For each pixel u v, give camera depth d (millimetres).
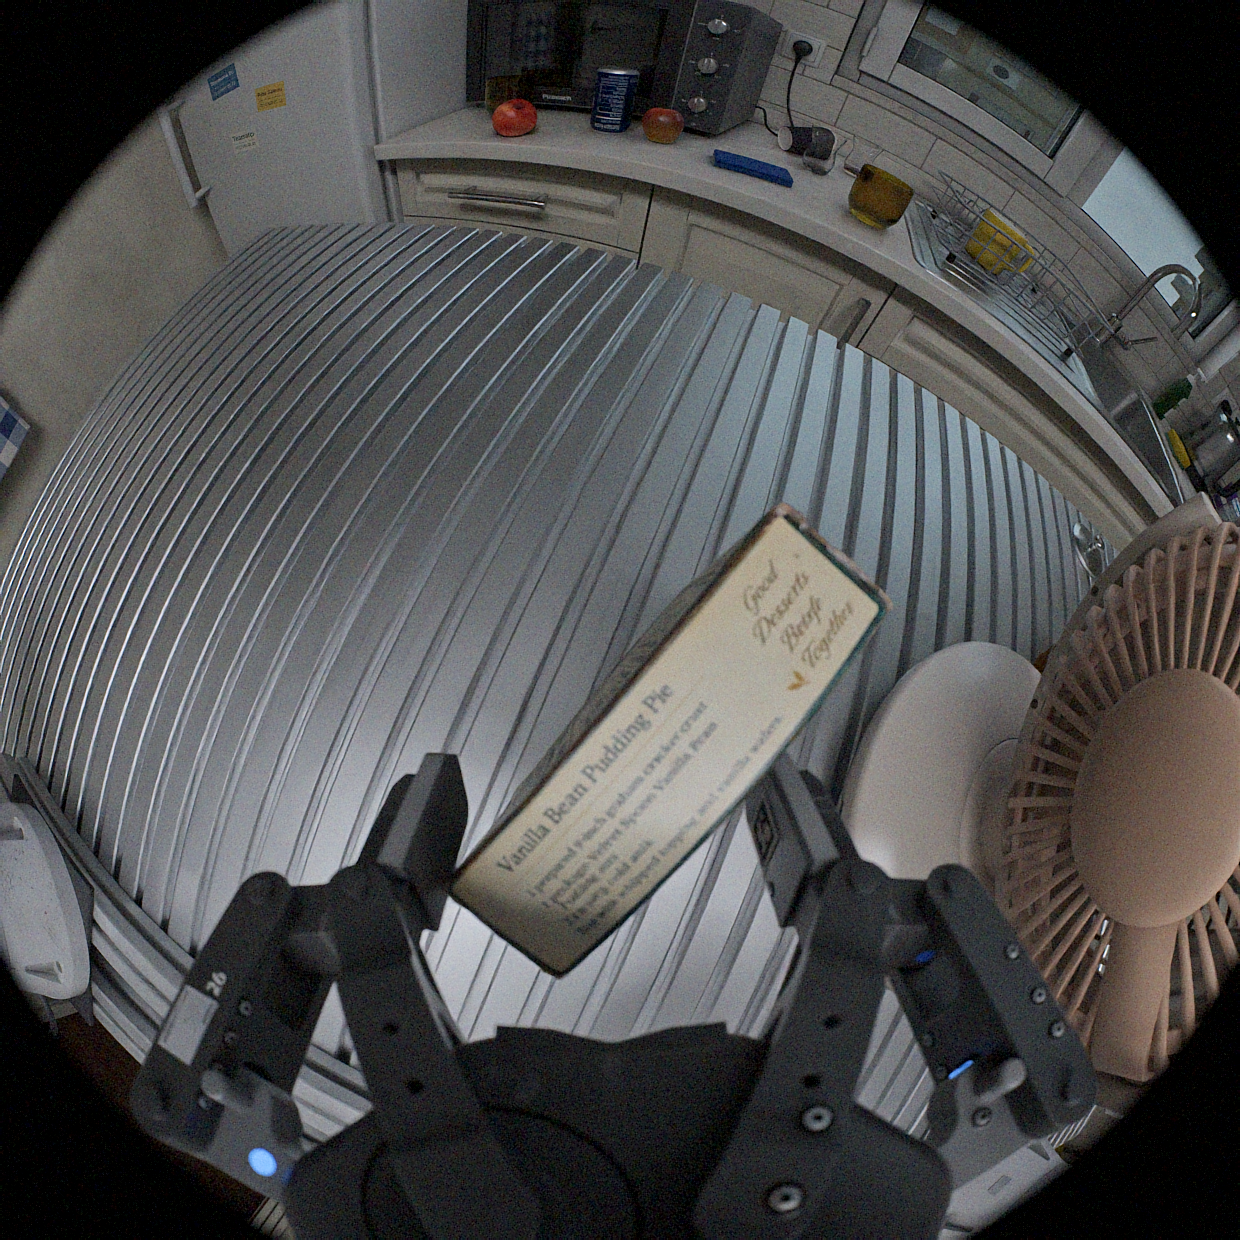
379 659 265
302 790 225
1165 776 68
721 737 93
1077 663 139
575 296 375
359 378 309
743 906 249
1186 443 498
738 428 331
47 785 175
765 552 98
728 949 240
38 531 227
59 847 134
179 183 358
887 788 217
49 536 230
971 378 528
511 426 318
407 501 284
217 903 192
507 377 336
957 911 59
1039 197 420
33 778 162
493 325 338
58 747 191
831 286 522
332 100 293
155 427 277
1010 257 400
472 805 238
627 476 307
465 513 285
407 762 240
